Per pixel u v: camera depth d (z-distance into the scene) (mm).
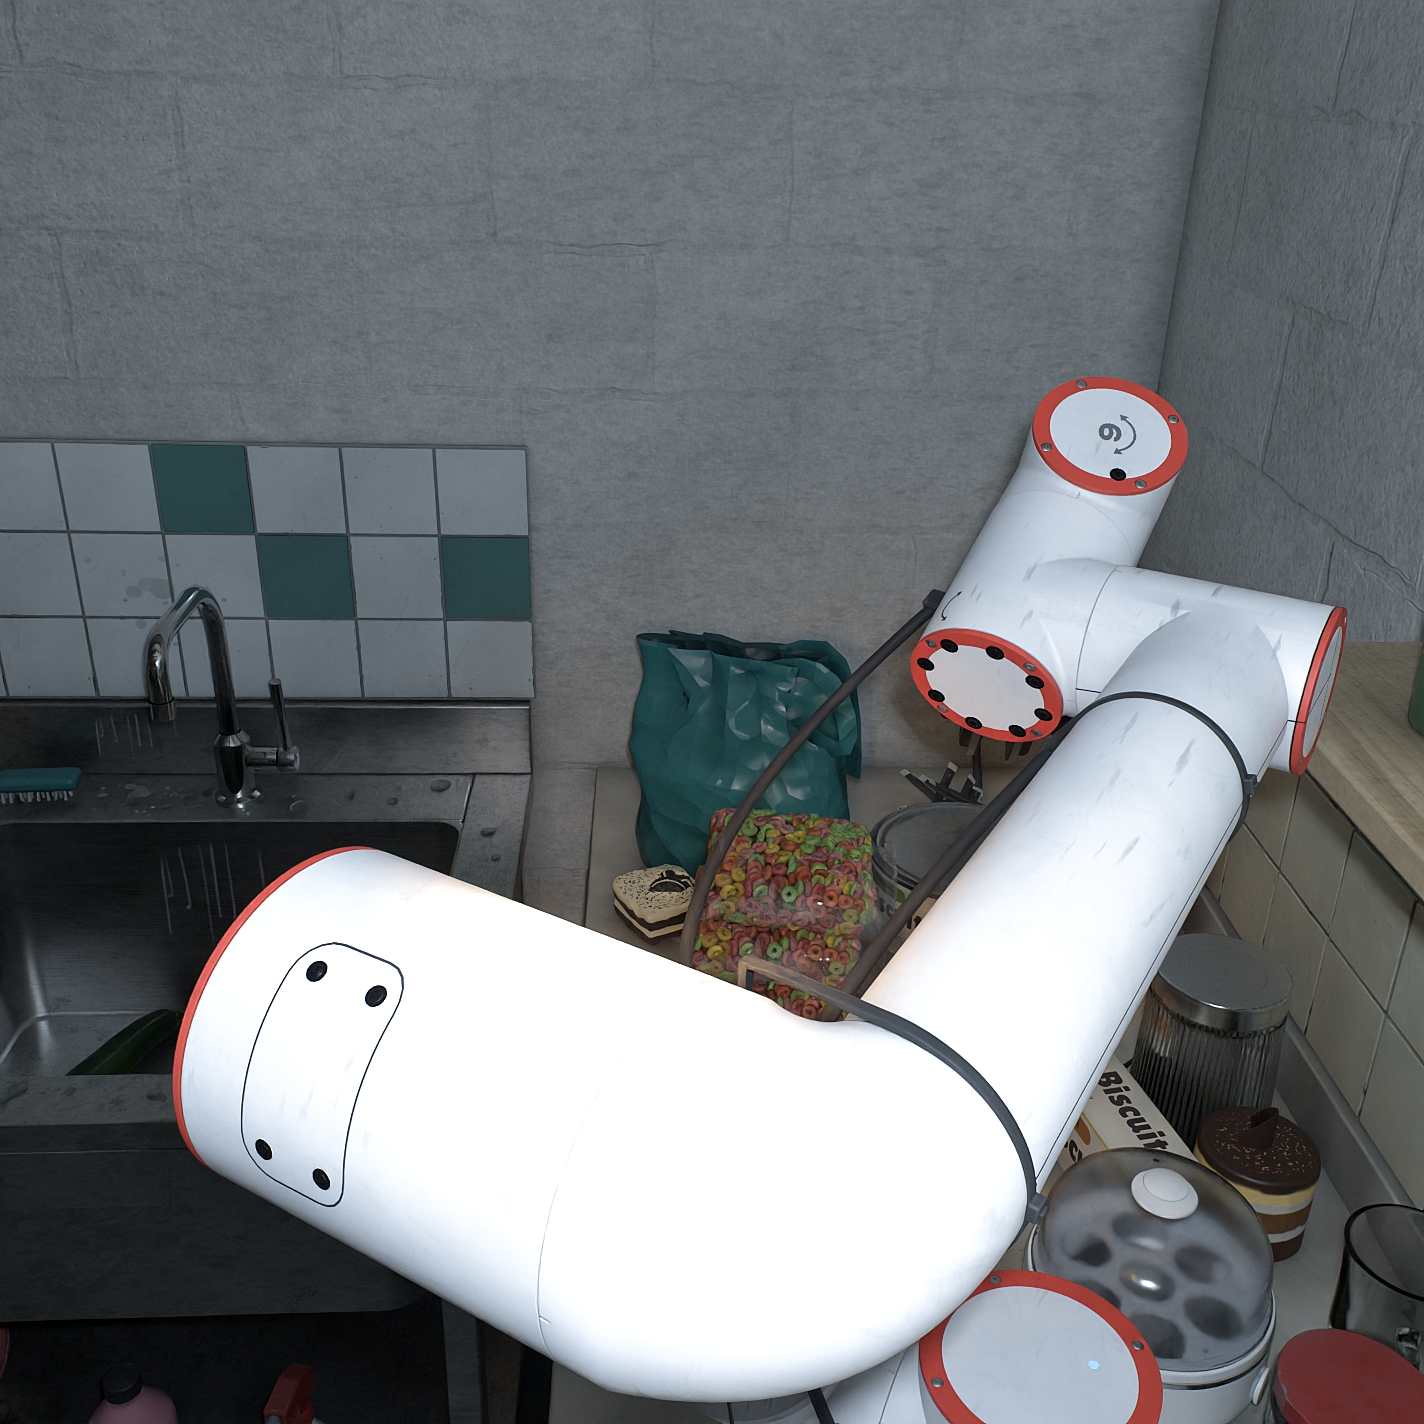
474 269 1507
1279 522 1282
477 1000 414
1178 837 532
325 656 1678
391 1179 405
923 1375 711
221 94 1429
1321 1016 1185
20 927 1669
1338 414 1176
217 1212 1296
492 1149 390
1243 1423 957
